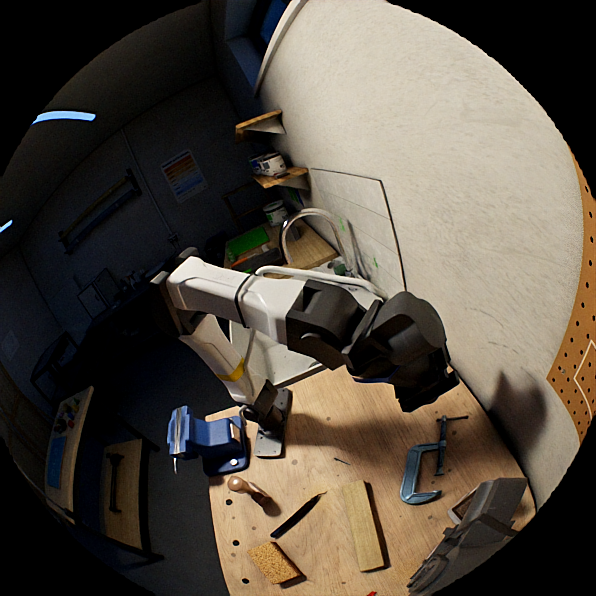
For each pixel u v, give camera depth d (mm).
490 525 75
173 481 1472
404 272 674
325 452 523
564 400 154
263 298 303
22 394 1592
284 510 431
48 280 2711
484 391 437
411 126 319
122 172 2415
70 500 565
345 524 364
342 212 935
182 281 335
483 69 93
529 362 266
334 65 366
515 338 297
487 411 434
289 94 718
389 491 392
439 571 52
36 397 1957
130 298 2608
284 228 849
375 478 429
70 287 2826
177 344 2960
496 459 320
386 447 476
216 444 549
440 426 455
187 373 2454
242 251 1811
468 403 460
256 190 2987
